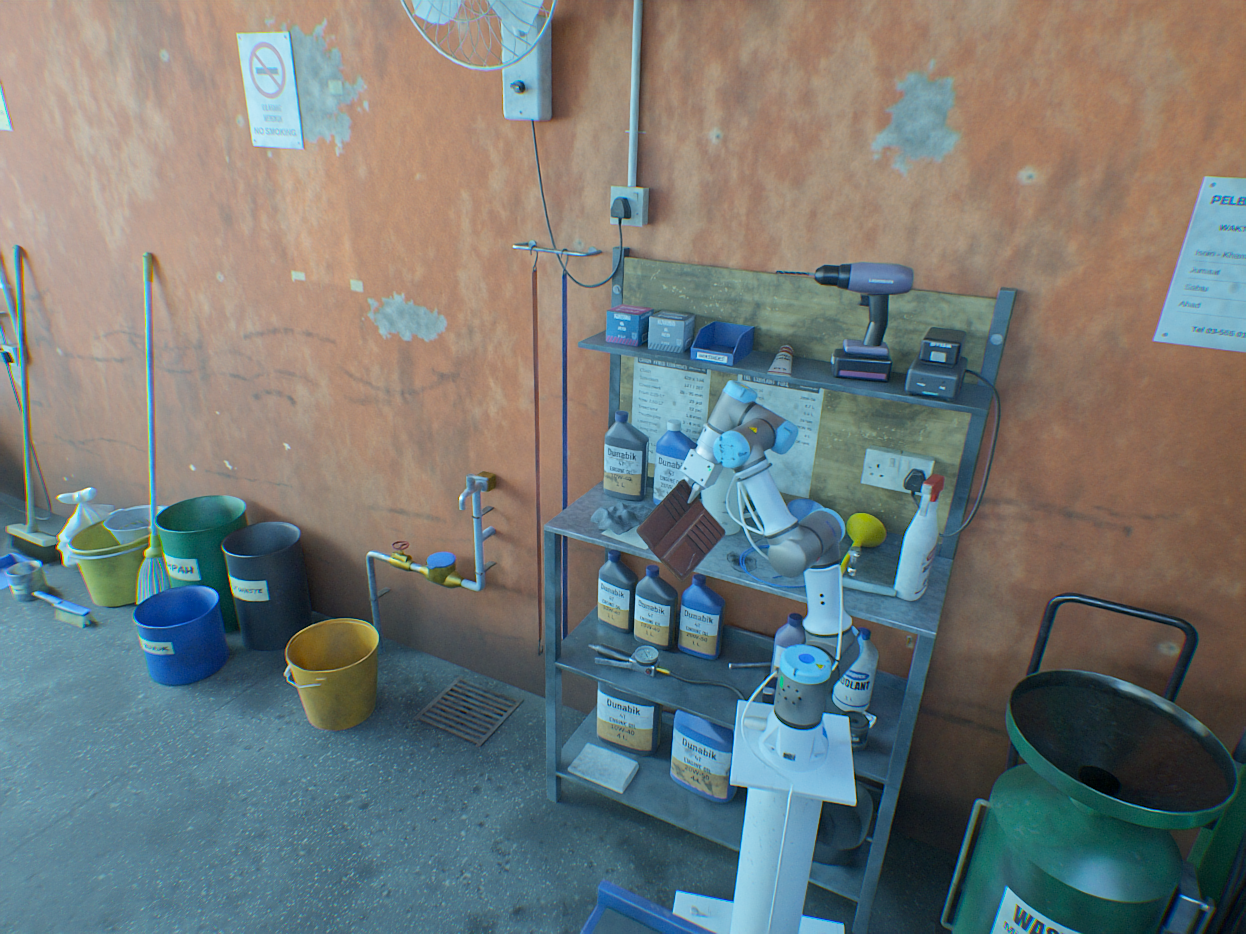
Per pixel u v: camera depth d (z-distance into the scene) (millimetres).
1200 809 1383
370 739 2468
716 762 2073
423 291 2283
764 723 1472
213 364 2827
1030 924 1528
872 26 1549
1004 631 1865
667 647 2114
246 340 2702
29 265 3120
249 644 2851
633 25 1735
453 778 2335
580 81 1852
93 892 1959
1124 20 1377
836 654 1451
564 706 2637
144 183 2652
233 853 2075
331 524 2849
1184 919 1498
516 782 2329
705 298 1868
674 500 1535
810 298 1758
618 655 2051
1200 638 1677
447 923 1915
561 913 1949
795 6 1597
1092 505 1679
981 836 1669
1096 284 1534
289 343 2611
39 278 3121
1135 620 1723
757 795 1498
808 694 1384
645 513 1964
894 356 1721
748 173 1755
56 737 2431
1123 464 1625
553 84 1885
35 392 3439
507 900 1977
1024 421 1681
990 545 1807
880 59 1563
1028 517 1747
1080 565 1734
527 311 2147
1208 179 1399
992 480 1754
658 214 1882
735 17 1654
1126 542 1675
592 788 2170
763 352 1841
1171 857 1498
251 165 2408
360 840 2125
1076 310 1565
